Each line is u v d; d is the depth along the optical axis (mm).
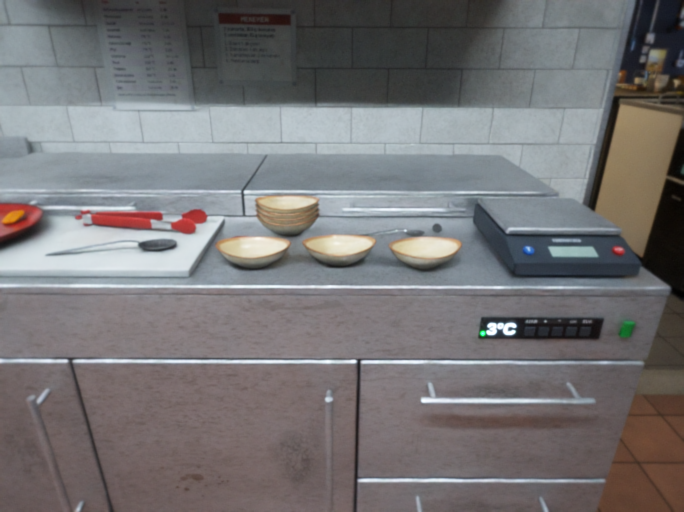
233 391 745
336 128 1334
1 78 1278
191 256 727
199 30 1230
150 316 691
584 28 1231
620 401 754
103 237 799
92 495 839
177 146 1353
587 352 718
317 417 767
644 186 2730
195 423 772
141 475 819
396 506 852
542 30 1232
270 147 1354
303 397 750
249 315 690
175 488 832
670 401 1691
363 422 771
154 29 1225
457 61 1262
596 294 675
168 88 1284
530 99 1303
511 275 705
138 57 1253
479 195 931
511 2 1206
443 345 712
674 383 1783
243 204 949
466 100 1302
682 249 2363
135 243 775
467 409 760
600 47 1249
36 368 726
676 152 2409
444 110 1313
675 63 6170
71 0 1203
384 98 1301
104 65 1261
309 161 1175
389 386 741
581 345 713
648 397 1710
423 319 694
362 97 1299
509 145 1354
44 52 1252
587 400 702
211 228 842
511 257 696
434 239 759
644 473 1401
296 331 702
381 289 671
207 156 1225
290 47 1243
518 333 699
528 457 803
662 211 2510
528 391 746
